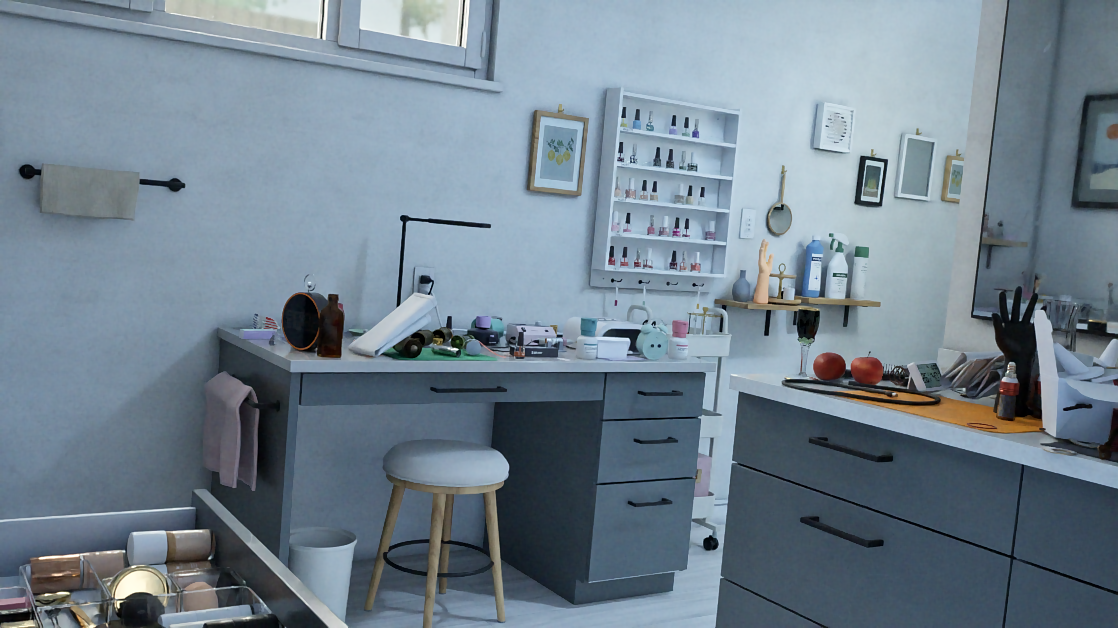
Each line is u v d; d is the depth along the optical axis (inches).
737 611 84.62
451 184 137.38
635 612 126.07
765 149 165.37
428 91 134.25
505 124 140.60
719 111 155.46
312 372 104.32
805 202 171.16
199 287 121.87
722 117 159.48
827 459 77.20
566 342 128.11
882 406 73.51
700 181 158.59
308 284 108.98
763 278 159.86
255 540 50.66
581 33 145.30
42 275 113.04
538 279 145.97
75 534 54.41
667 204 152.26
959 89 188.04
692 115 156.42
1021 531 64.12
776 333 170.93
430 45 134.68
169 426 121.79
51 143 112.11
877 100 177.36
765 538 82.25
